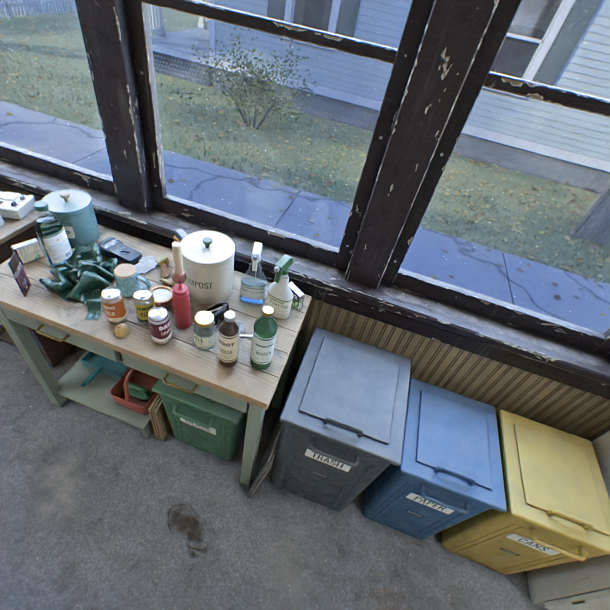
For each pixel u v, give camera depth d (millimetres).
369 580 1509
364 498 1710
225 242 1305
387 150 1090
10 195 1553
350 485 1399
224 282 1308
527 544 1322
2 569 1357
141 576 1405
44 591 1332
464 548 1542
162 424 1701
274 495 1688
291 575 1480
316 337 1471
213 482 1687
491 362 1492
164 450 1755
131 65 1202
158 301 1265
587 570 1333
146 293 1178
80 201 1402
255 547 1530
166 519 1552
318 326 1678
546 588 1487
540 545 1294
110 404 1754
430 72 934
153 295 1193
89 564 1406
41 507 1513
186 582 1413
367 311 1501
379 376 1369
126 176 1466
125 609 1331
